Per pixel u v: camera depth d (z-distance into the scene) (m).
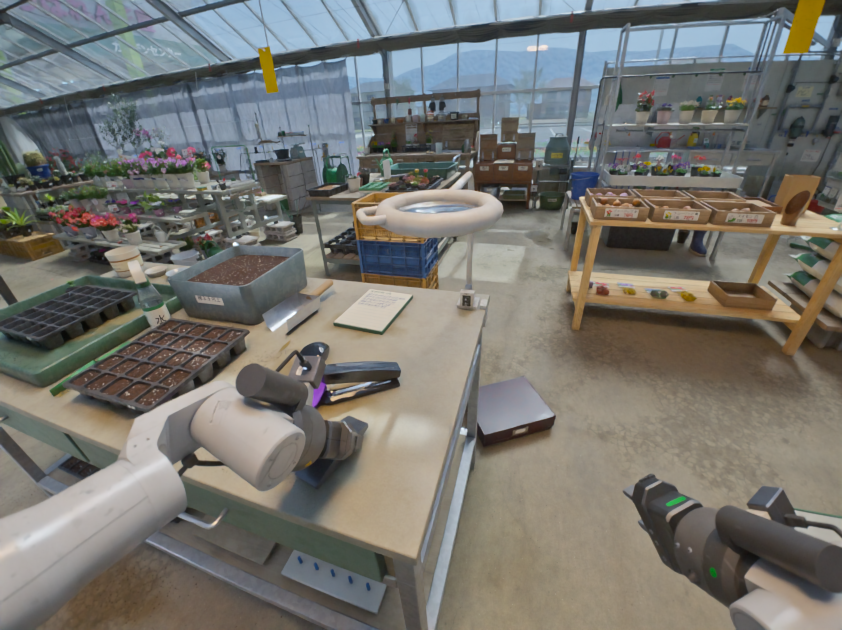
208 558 0.967
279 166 5.956
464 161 5.173
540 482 1.333
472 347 0.816
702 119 2.934
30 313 1.013
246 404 0.341
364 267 2.566
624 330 2.207
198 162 3.948
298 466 0.412
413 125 5.675
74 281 1.236
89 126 7.541
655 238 3.341
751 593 0.267
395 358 0.795
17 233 4.436
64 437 0.711
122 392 0.665
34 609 0.182
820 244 1.933
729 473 1.303
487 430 1.463
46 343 0.874
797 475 1.268
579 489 1.297
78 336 0.946
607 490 1.285
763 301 1.944
